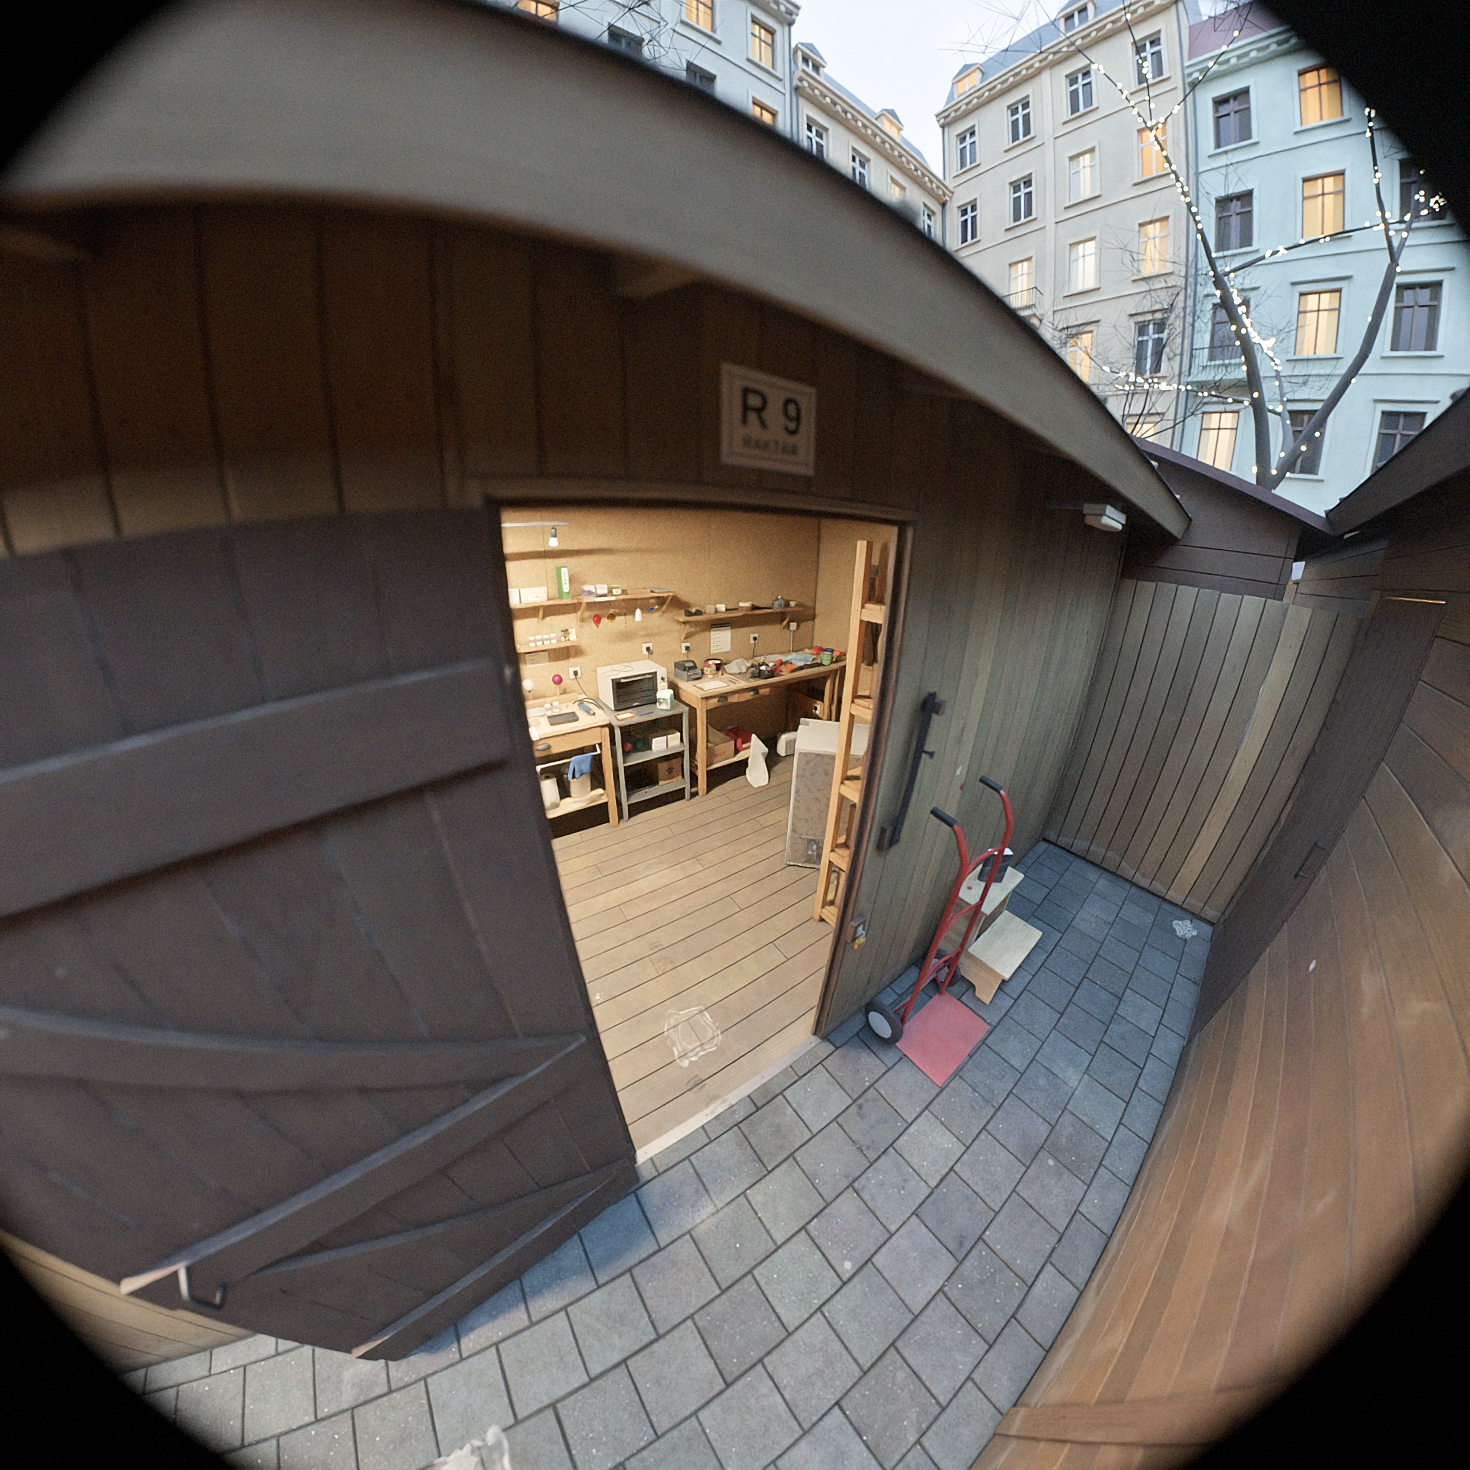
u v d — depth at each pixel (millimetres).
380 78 128
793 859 2683
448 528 414
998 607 1278
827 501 762
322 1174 445
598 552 2993
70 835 223
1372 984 490
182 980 311
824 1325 779
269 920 370
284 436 343
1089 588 1825
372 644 393
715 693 3210
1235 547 1674
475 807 516
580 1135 856
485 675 465
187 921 312
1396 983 427
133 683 256
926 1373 642
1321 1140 402
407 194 172
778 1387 654
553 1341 732
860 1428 553
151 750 263
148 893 284
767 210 269
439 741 447
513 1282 854
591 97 178
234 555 291
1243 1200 484
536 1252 882
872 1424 557
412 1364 620
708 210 253
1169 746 2040
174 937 304
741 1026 1722
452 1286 684
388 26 113
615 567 3096
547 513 2720
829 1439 539
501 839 552
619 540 3046
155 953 291
